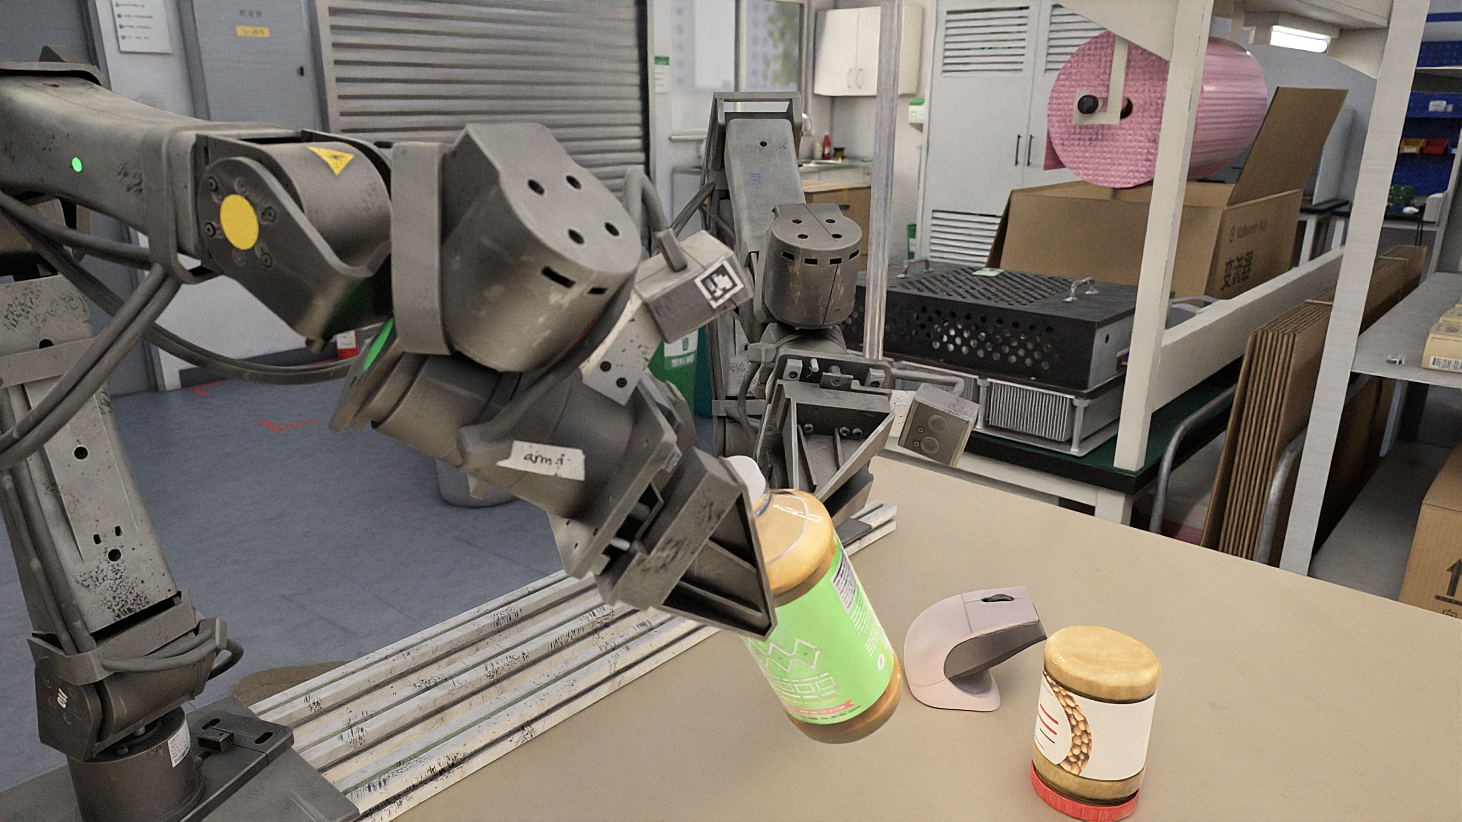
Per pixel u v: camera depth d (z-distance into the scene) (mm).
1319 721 779
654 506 398
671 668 847
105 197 415
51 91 450
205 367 453
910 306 2416
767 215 798
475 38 5512
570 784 703
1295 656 870
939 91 6624
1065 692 653
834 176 7433
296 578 2893
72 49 4200
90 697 534
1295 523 1567
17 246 509
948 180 6731
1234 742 753
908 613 939
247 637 2577
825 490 546
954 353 1934
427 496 3489
